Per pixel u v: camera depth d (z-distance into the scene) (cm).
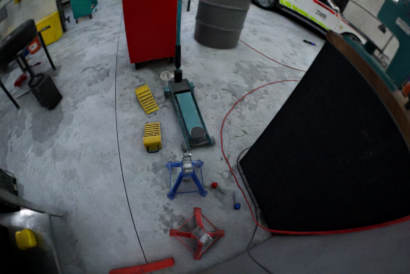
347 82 34.1
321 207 51.8
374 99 27.6
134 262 69.4
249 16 289.3
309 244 50.3
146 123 115.8
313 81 45.3
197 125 109.6
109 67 140.7
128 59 150.6
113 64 143.8
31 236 39.4
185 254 78.0
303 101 51.8
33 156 80.6
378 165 29.2
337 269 24.6
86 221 73.7
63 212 71.2
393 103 23.0
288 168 67.4
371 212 31.0
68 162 88.3
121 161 98.3
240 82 156.9
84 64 139.1
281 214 77.9
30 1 76.4
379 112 27.0
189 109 113.3
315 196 54.4
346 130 38.3
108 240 72.1
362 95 30.8
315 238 52.4
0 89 96.0
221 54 178.6
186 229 85.7
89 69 135.9
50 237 47.7
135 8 88.0
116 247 71.3
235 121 130.6
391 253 14.0
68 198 76.8
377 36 345.2
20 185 65.5
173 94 120.9
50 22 127.9
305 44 271.3
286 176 69.6
